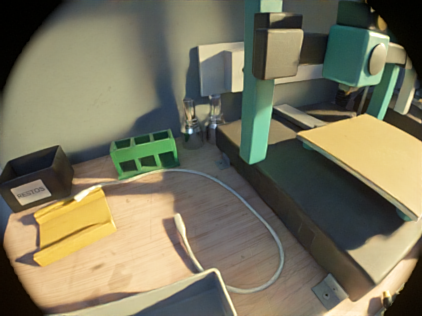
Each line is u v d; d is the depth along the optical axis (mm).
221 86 463
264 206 309
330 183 255
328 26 493
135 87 398
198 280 187
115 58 353
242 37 427
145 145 361
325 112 442
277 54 160
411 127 427
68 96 353
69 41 304
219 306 198
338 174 268
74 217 299
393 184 199
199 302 202
